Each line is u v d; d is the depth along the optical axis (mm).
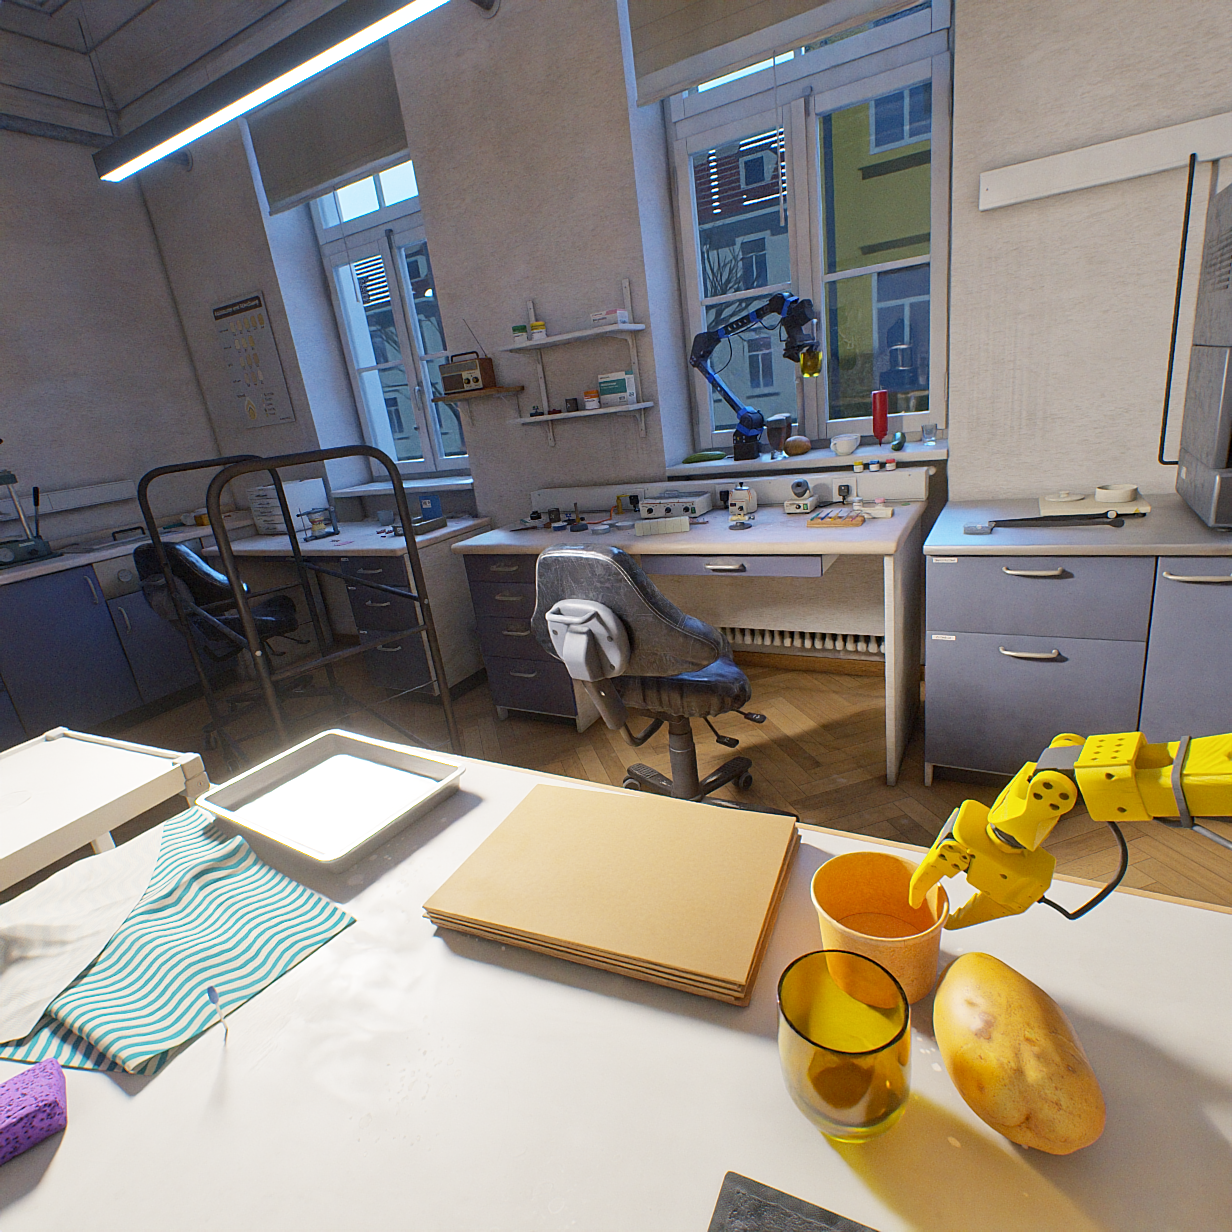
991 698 1997
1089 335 2124
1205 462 1734
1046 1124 376
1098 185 1990
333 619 4471
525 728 2967
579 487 3165
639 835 693
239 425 4291
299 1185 437
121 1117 498
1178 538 1684
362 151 3236
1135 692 1813
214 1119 488
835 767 2371
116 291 3939
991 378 2285
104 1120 498
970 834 465
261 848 806
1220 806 359
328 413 4030
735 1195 397
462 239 3088
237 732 3328
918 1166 402
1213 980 490
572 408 2925
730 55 2381
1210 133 1823
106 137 3413
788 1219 382
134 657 3516
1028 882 450
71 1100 517
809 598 2745
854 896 573
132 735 3463
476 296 3150
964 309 2259
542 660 2797
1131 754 392
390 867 740
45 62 3560
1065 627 1844
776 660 3213
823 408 2856
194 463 2652
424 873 722
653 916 584
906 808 2106
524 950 602
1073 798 404
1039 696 1932
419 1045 524
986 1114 397
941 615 1990
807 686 3003
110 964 645
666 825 703
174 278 4137
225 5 3252
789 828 673
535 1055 503
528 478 3342
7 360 3534
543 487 3316
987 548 1850
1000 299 2204
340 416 4101
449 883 660
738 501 2557
